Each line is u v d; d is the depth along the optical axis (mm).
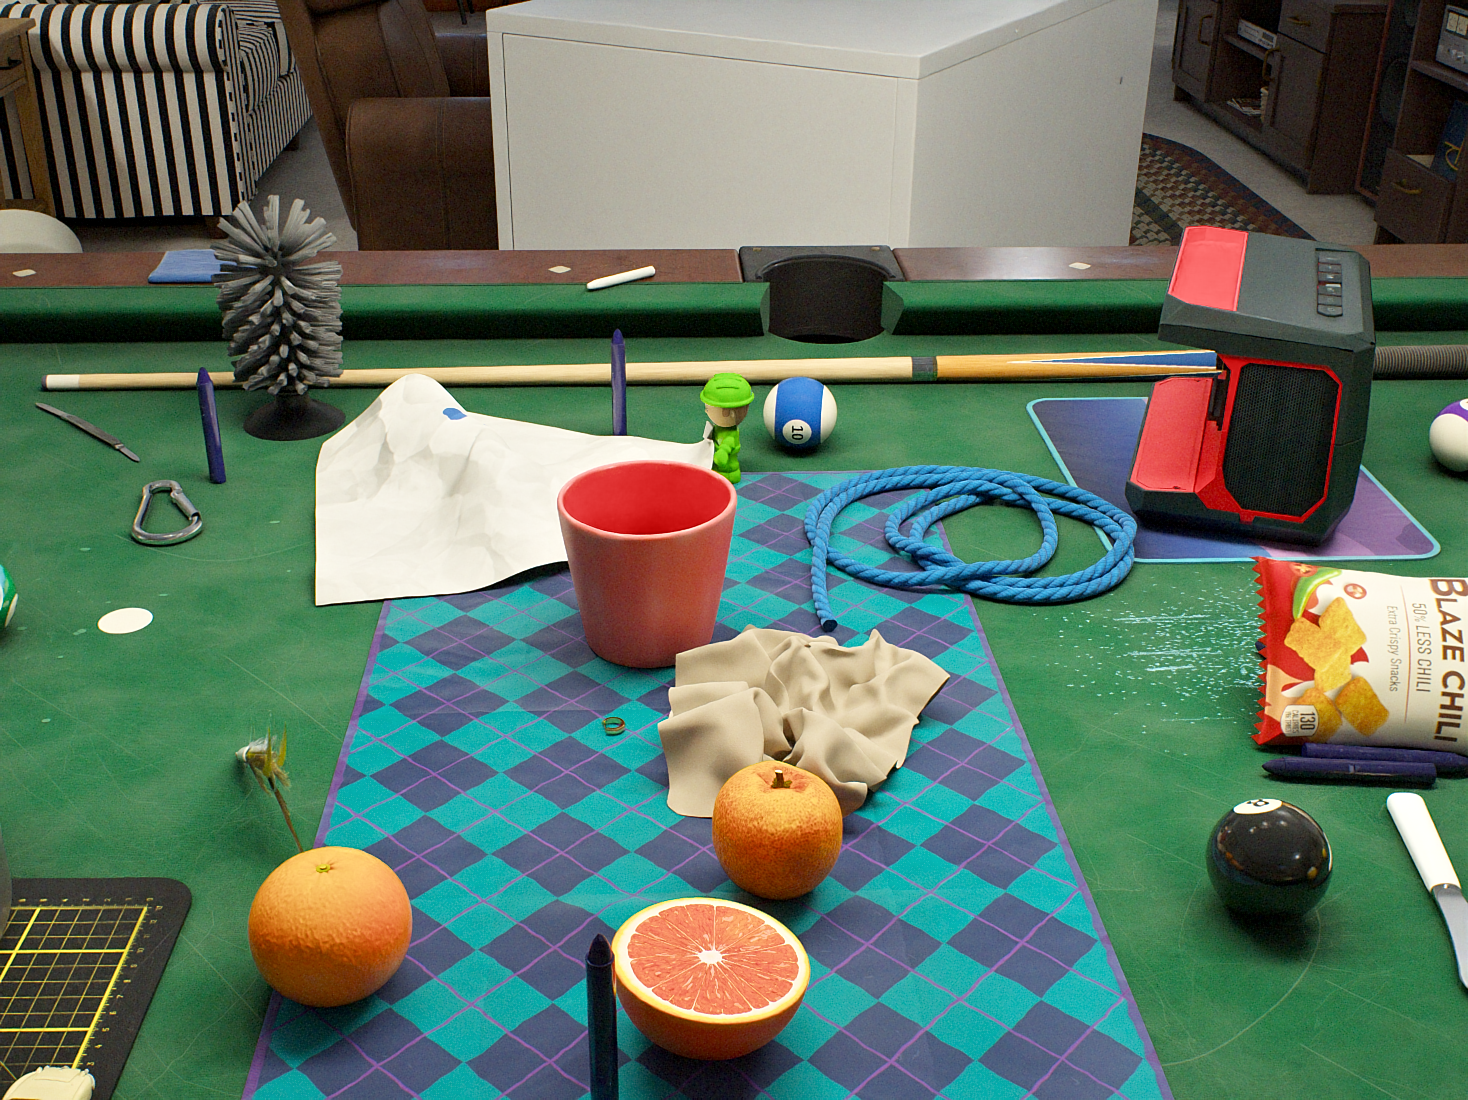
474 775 870
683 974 668
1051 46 2244
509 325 1473
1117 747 900
